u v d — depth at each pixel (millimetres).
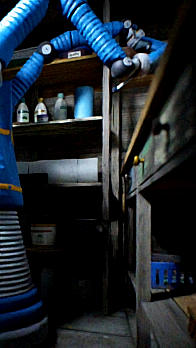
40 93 2113
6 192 1164
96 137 1984
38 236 1841
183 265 1295
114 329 1460
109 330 1447
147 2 1889
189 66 453
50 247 1843
